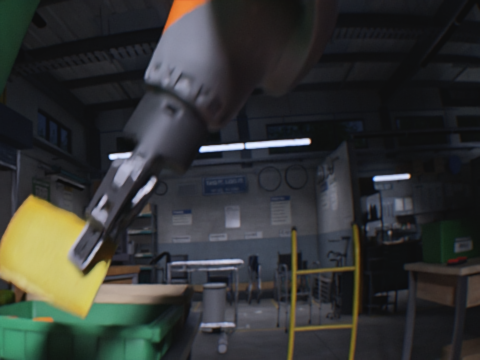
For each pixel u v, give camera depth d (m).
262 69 0.341
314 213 6.975
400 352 2.349
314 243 6.896
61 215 0.398
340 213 5.244
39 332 0.692
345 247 4.714
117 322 0.905
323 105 7.168
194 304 7.402
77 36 5.991
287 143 6.141
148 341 0.615
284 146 14.817
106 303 0.925
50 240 0.393
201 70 0.339
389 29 3.317
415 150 5.869
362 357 2.566
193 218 8.046
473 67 4.509
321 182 6.480
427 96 5.960
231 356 3.492
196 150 0.374
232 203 7.745
